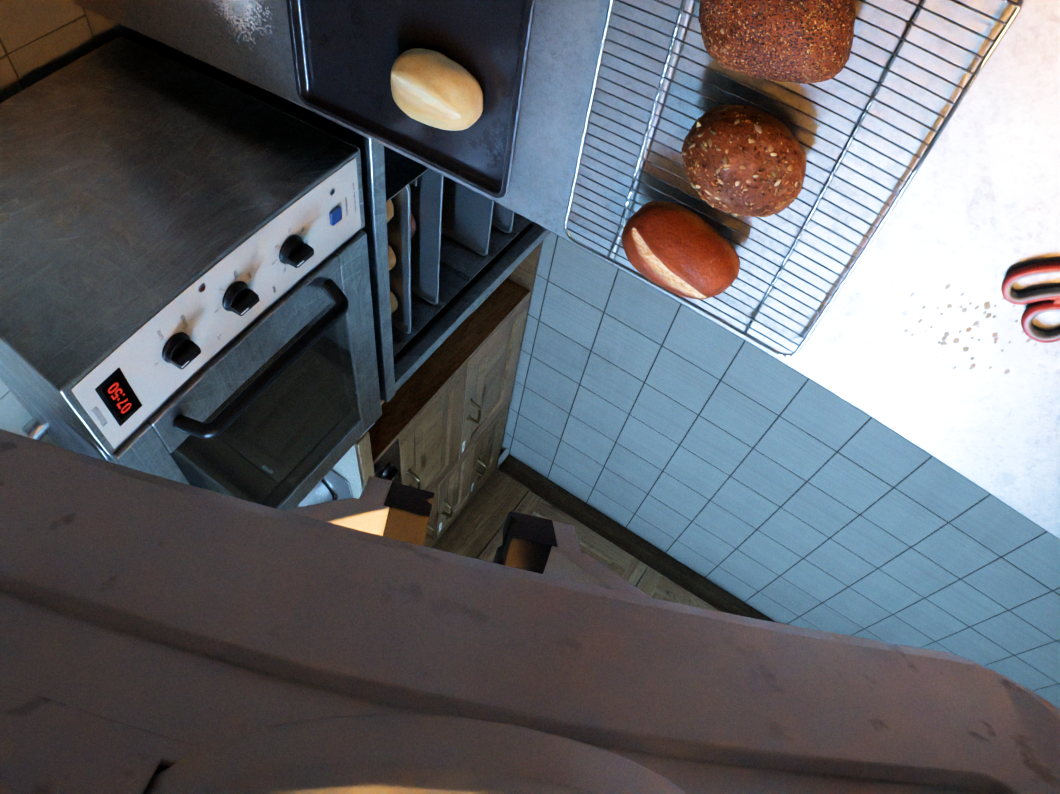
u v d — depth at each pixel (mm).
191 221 823
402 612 86
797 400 1953
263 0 748
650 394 2328
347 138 968
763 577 2731
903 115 451
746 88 527
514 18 593
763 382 1984
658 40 539
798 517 2329
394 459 1866
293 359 956
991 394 586
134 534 84
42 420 1182
